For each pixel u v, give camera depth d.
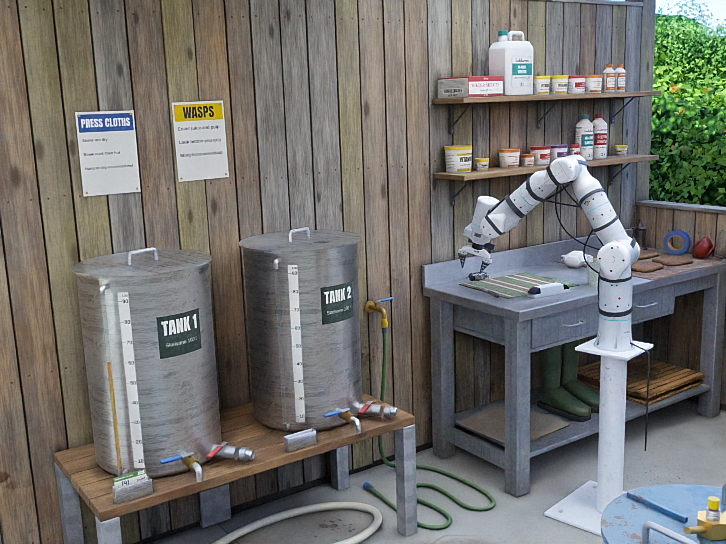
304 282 2.927
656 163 5.744
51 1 2.770
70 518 2.973
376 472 3.830
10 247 2.796
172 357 2.654
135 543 3.244
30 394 2.908
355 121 3.516
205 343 2.762
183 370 2.685
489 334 3.674
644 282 3.776
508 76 3.698
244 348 3.374
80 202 2.906
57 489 3.015
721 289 4.200
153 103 3.004
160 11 2.969
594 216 3.197
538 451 3.587
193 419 2.737
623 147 4.405
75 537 2.995
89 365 2.710
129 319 2.591
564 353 4.060
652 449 3.972
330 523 3.380
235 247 3.282
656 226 4.589
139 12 2.926
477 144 3.933
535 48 4.055
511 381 3.460
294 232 3.297
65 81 2.816
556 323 3.523
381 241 3.693
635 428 4.228
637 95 4.201
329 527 3.348
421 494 3.601
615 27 4.365
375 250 3.681
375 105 3.564
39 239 2.847
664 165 5.346
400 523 3.271
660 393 4.094
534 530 3.269
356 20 3.443
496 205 3.432
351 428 3.086
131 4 2.906
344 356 3.053
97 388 2.693
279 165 3.337
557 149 4.085
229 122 3.187
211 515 3.391
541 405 4.056
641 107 4.582
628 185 4.621
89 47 2.845
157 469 2.701
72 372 2.981
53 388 2.951
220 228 3.232
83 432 3.038
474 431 3.805
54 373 2.945
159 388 2.652
